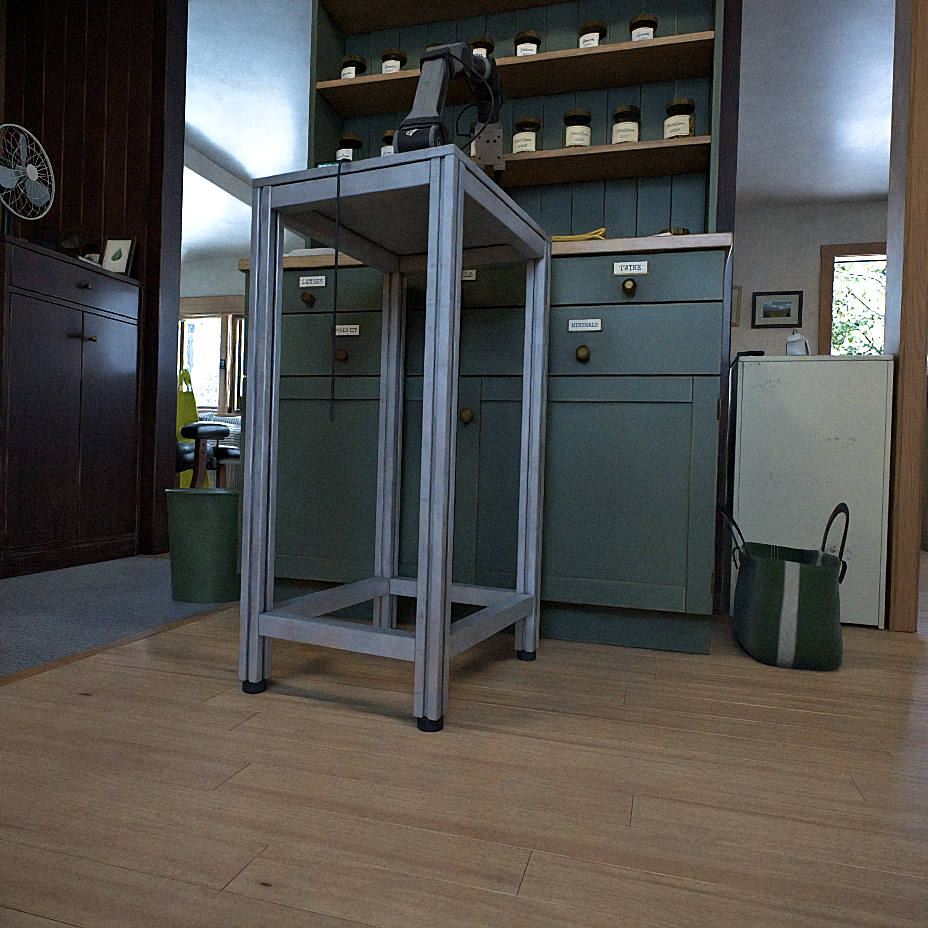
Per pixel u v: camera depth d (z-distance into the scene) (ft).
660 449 4.980
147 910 2.088
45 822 2.556
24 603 6.042
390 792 2.866
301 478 5.767
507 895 2.213
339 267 5.663
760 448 6.340
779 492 6.296
